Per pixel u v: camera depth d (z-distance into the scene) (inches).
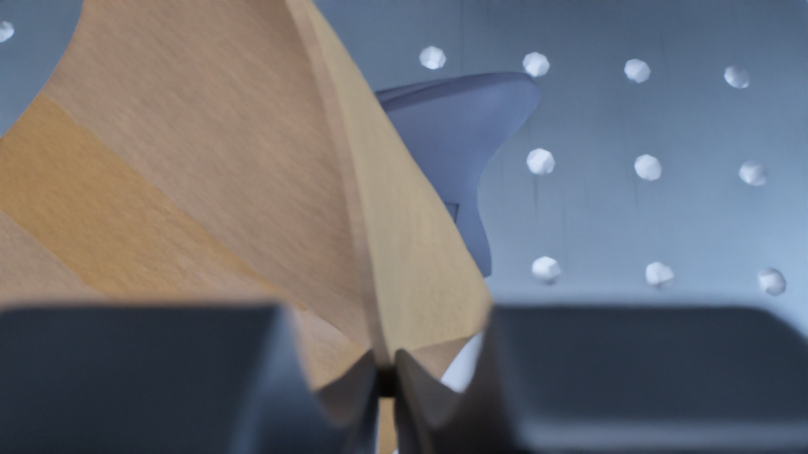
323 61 4.45
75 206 9.02
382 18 10.62
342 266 8.23
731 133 10.35
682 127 10.32
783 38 11.05
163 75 8.53
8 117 9.58
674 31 10.94
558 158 9.98
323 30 4.66
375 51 10.40
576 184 9.86
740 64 10.81
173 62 8.34
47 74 9.86
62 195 9.05
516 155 9.95
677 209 9.84
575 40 10.74
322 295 8.60
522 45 10.63
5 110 9.62
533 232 9.55
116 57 8.87
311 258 8.27
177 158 8.81
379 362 4.61
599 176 9.93
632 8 11.04
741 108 10.52
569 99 10.35
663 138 10.23
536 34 10.72
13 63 9.88
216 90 8.03
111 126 9.12
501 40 10.64
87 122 9.23
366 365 4.59
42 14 10.20
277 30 6.68
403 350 5.35
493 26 10.72
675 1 11.15
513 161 9.91
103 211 9.01
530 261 9.40
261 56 7.23
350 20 10.56
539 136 10.09
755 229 9.81
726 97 10.57
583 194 9.81
